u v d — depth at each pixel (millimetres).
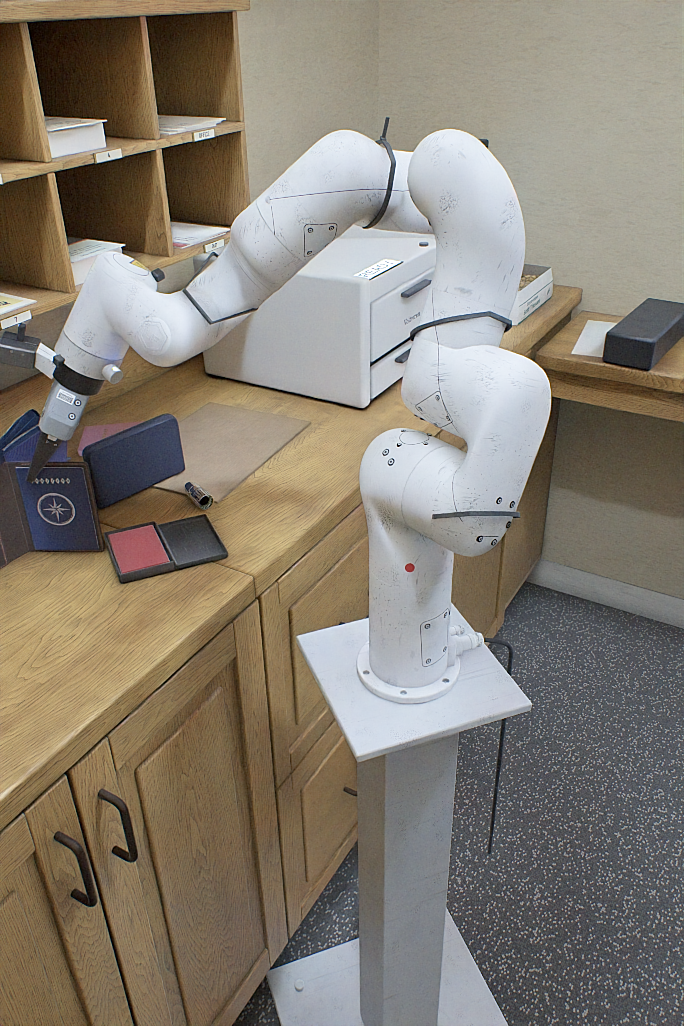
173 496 1279
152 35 1330
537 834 1836
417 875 1186
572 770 1984
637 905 1690
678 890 1716
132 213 1257
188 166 1408
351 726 968
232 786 1202
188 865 1151
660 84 1834
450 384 813
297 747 1352
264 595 1140
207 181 1403
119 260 954
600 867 1765
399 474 861
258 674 1180
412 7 2024
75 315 968
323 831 1544
